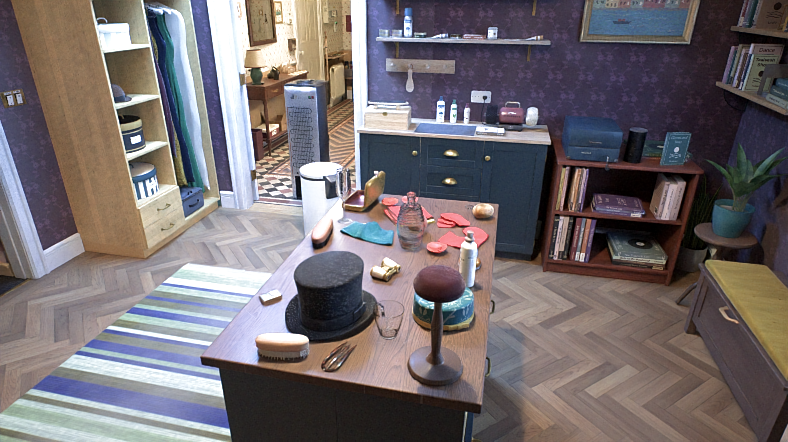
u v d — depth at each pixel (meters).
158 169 3.732
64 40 2.970
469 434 1.406
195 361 2.533
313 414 1.241
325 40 7.843
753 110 3.059
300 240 3.814
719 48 3.080
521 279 3.295
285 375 1.183
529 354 2.600
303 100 4.168
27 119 3.120
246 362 1.206
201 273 3.342
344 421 1.225
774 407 1.879
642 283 3.254
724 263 2.547
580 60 3.287
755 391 2.047
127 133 3.298
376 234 1.839
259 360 1.213
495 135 3.207
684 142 2.922
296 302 1.426
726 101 3.163
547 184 3.649
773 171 2.769
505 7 3.261
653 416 2.216
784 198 2.638
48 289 3.162
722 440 2.096
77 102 3.129
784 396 1.825
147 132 3.620
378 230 1.871
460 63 3.469
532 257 3.576
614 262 3.274
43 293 3.119
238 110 4.055
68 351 2.609
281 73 6.408
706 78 3.162
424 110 3.663
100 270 3.384
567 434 2.124
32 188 3.200
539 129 3.372
